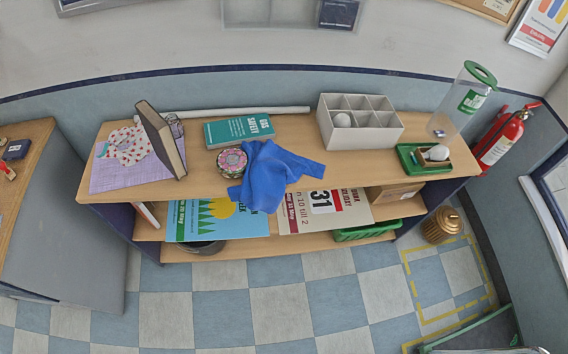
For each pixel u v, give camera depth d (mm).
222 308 1160
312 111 883
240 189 666
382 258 1407
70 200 788
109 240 1063
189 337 1048
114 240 1114
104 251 999
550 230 954
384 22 637
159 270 1222
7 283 419
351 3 547
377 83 829
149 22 537
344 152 788
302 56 709
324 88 822
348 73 781
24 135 612
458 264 1410
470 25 644
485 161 1129
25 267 492
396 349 1097
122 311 1044
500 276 1282
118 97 700
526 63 779
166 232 942
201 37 607
